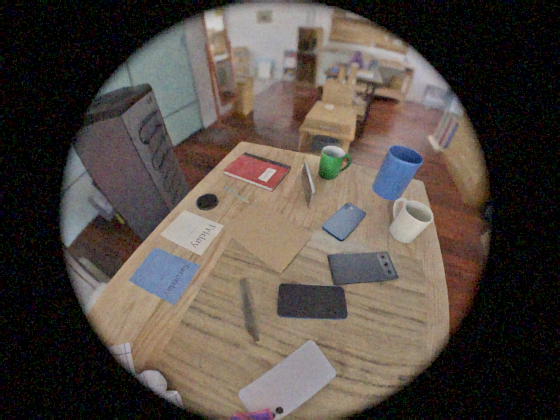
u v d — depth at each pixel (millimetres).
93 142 592
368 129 2766
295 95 3840
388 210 584
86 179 1329
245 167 696
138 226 960
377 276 425
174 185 1007
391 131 2770
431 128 3019
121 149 640
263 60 4767
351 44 3866
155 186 796
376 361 316
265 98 3659
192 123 2420
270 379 296
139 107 675
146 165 730
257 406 266
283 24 3992
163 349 325
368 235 518
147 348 323
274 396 278
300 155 791
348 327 361
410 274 436
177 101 2069
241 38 4512
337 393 284
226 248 482
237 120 2873
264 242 492
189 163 2062
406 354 319
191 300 394
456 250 1334
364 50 3860
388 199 610
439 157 2314
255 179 649
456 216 1584
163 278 423
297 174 701
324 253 477
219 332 353
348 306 390
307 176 579
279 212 572
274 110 3186
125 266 439
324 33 3882
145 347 324
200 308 382
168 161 907
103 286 1059
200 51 2122
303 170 638
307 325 365
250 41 4514
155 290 403
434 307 380
